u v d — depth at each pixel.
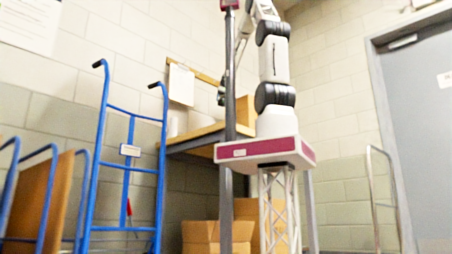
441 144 2.519
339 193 2.842
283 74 1.388
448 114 2.535
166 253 1.873
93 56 1.825
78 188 1.588
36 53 1.585
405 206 2.573
